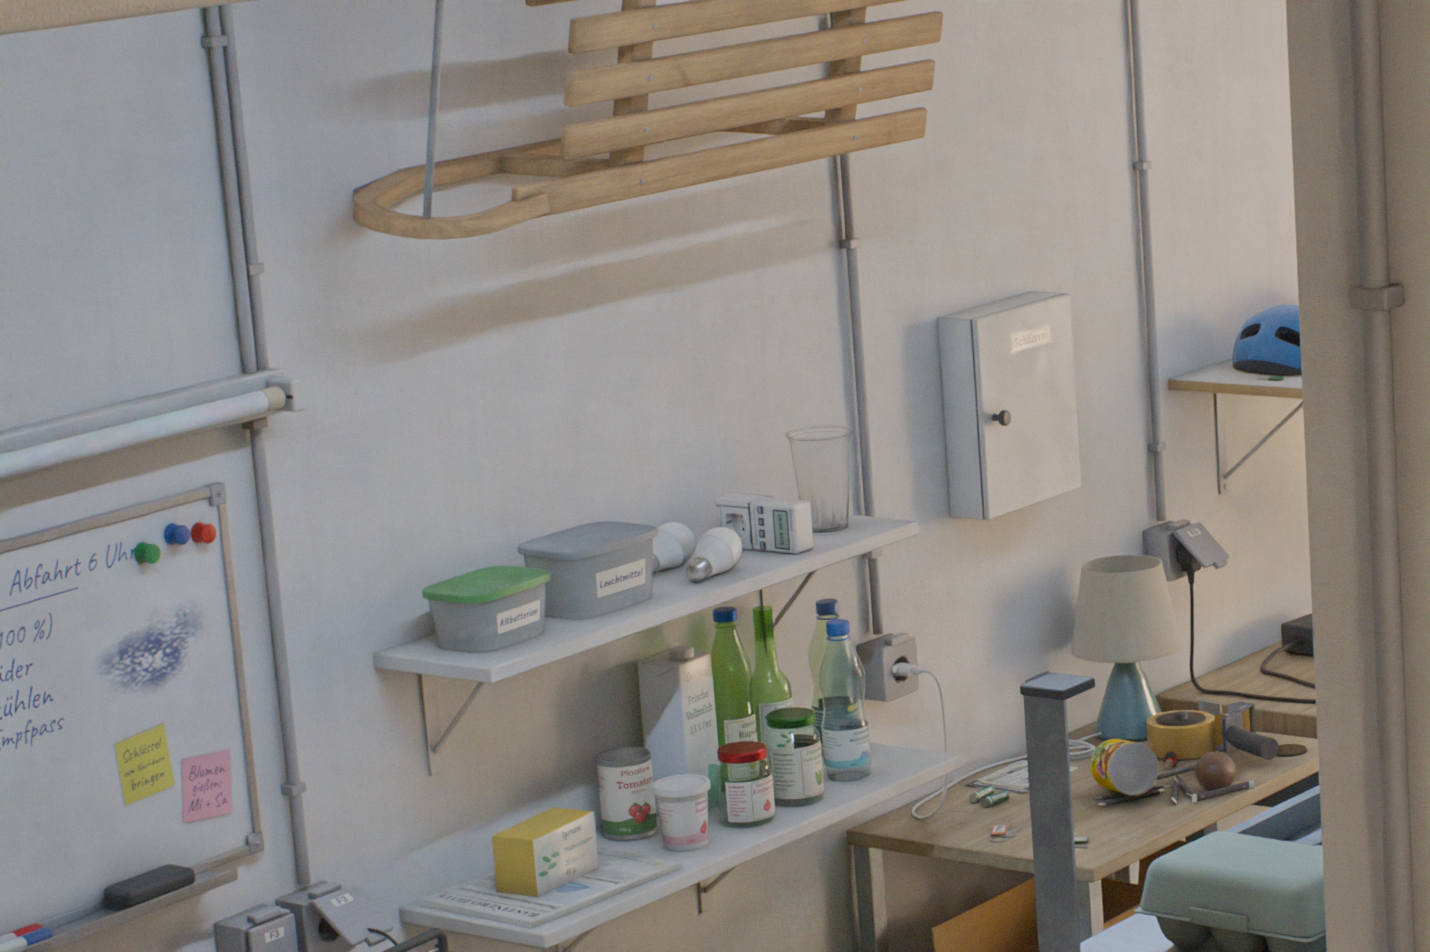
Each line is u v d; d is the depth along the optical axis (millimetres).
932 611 5721
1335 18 2090
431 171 4498
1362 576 2159
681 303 5197
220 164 4505
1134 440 6122
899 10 5532
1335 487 2157
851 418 5522
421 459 4818
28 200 4279
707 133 5211
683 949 5316
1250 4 6291
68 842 4391
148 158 4415
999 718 5884
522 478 4971
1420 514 2128
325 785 4730
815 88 4978
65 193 4321
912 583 5674
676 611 4935
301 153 4608
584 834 4904
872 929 5600
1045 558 5948
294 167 4601
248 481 4583
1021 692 2759
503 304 4915
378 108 4705
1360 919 2211
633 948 5229
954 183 5675
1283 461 6496
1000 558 5851
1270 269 6410
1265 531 6468
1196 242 6220
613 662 5146
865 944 5615
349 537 4727
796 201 5379
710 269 5240
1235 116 6283
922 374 5651
